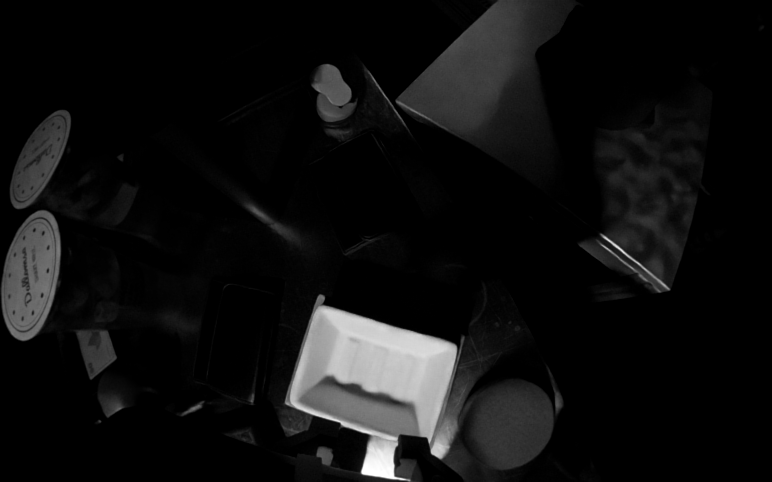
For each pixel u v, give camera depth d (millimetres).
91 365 268
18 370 1139
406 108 352
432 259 288
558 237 1189
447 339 221
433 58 1533
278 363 267
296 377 217
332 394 229
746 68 741
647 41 210
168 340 279
